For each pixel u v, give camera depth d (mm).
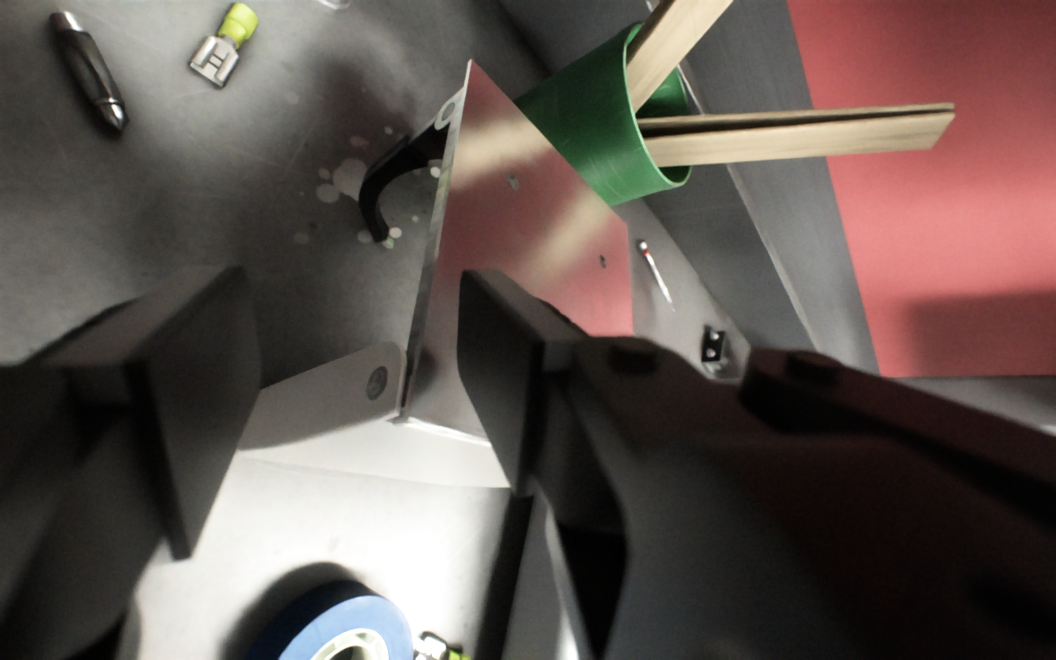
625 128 180
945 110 179
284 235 165
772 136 197
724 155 210
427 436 93
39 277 117
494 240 110
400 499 192
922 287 474
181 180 143
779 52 289
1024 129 299
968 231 390
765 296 510
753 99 322
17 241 115
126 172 133
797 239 449
